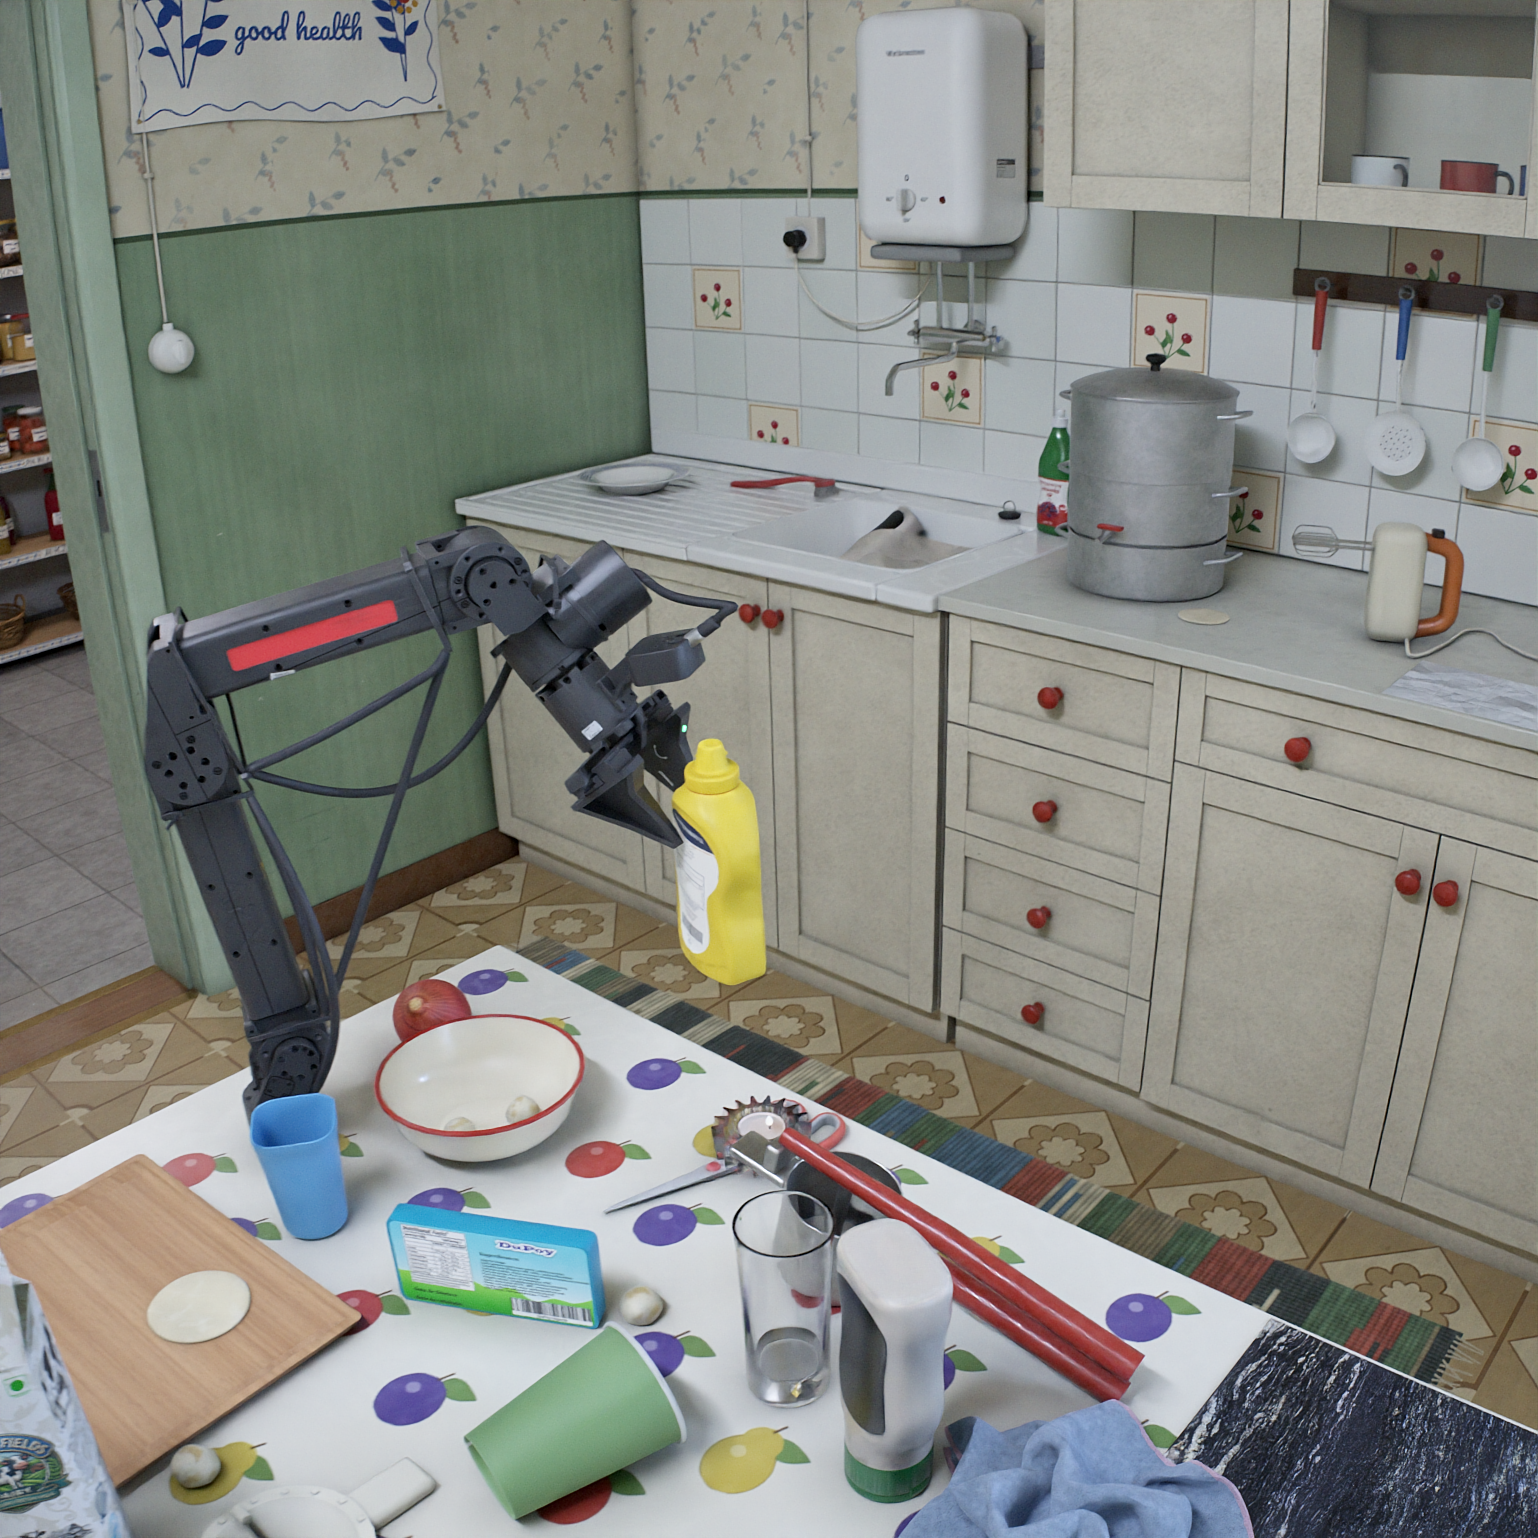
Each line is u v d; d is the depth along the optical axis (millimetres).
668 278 3166
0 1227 1073
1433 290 2102
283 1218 1064
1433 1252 2057
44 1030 2700
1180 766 2069
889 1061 2590
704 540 2621
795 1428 902
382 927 3075
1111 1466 851
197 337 2469
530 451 3114
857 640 2413
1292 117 1880
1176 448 2093
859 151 2494
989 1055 2574
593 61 2950
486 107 2787
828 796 2574
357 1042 1325
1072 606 2183
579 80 2938
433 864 3191
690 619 2664
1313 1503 819
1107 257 2466
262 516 2667
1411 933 1902
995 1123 2413
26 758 4012
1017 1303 920
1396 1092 1989
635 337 3253
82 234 2241
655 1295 997
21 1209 1095
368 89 2577
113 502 2420
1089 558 2223
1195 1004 2191
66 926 3088
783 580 2437
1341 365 2254
